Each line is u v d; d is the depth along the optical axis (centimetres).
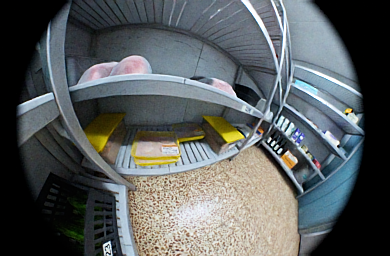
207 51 38.8
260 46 13.0
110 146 23.1
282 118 59.6
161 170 32.8
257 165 67.2
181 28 20.0
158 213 21.1
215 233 12.3
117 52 17.1
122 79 7.7
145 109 51.9
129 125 52.7
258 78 52.8
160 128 60.7
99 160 8.9
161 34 21.9
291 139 41.7
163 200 29.6
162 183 39.6
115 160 25.1
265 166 65.7
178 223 18.3
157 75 10.2
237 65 51.5
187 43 31.6
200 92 15.3
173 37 26.0
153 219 16.7
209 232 13.5
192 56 39.5
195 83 13.5
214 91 16.0
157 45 26.9
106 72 8.6
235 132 54.4
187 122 74.3
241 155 80.2
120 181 16.2
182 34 25.8
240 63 46.3
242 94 33.7
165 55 33.7
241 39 16.5
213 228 15.8
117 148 29.3
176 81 12.1
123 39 13.0
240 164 67.2
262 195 30.8
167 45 29.2
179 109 63.2
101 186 10.4
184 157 43.9
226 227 15.0
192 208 28.6
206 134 62.5
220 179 50.6
